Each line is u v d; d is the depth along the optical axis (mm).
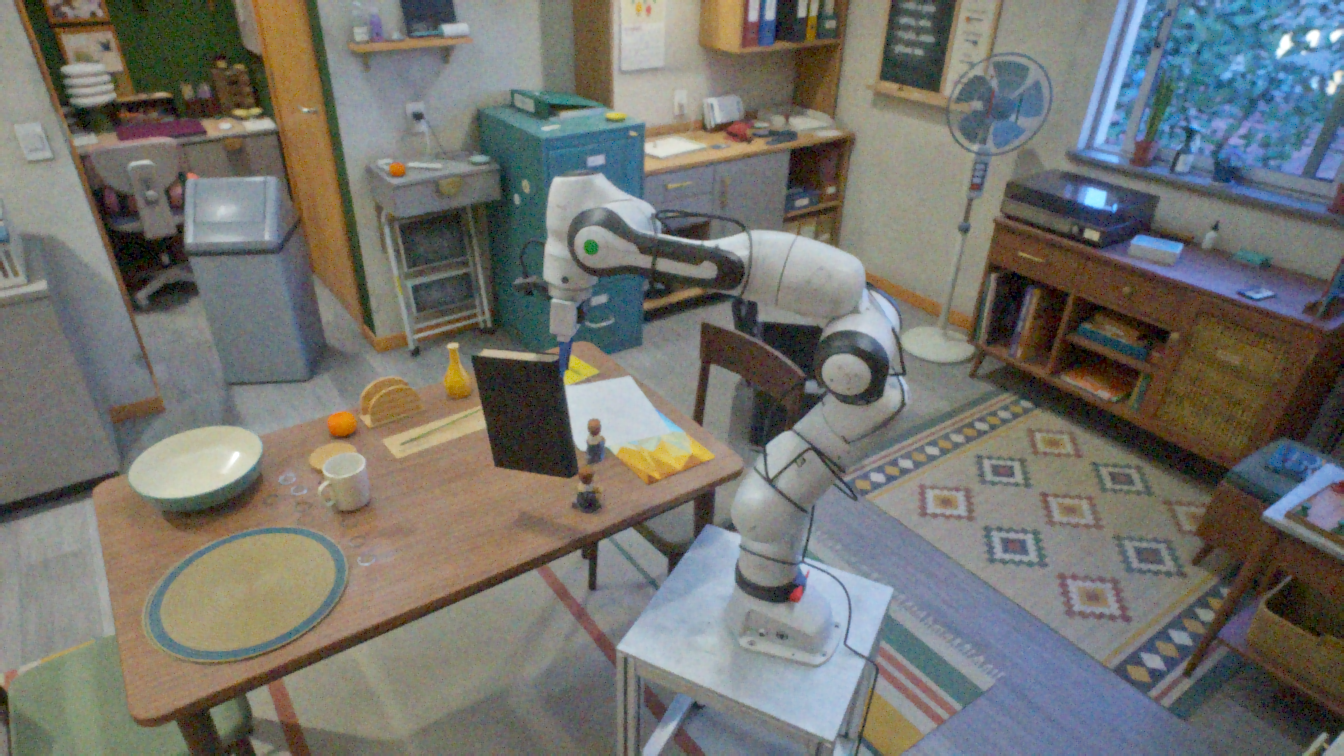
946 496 2862
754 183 3939
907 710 2104
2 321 2422
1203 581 2511
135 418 3232
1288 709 2121
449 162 3343
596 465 1772
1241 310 2563
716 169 3767
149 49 4075
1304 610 2162
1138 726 2071
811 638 1485
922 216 4004
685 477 1739
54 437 2644
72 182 2780
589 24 3441
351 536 1567
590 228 1154
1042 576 2526
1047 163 3398
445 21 3202
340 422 1823
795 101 4425
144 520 1597
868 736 2037
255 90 4376
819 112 4279
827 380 1150
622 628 2335
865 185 4245
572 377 2079
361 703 2105
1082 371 3220
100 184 3807
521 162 3246
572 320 1318
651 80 3891
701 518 1858
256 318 3303
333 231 3806
